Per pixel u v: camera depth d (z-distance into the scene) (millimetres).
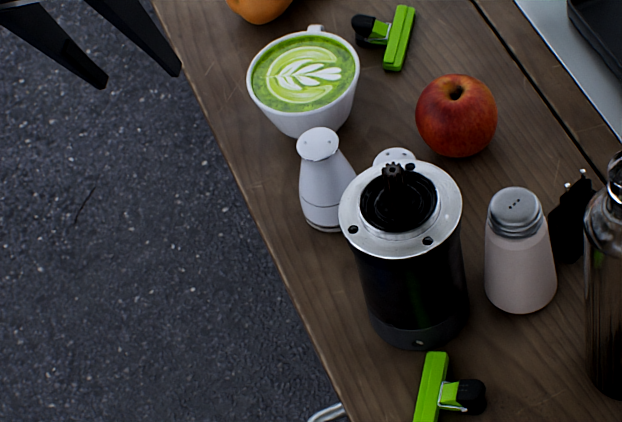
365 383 1021
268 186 1157
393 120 1180
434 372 1004
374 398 1012
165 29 1303
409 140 1163
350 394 1017
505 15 1236
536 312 1034
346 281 1082
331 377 1031
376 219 944
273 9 1246
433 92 1104
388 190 930
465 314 1033
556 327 1023
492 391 999
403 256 924
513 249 973
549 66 1188
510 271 992
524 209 960
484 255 1075
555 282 1031
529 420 979
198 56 1270
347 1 1282
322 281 1086
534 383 997
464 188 1120
